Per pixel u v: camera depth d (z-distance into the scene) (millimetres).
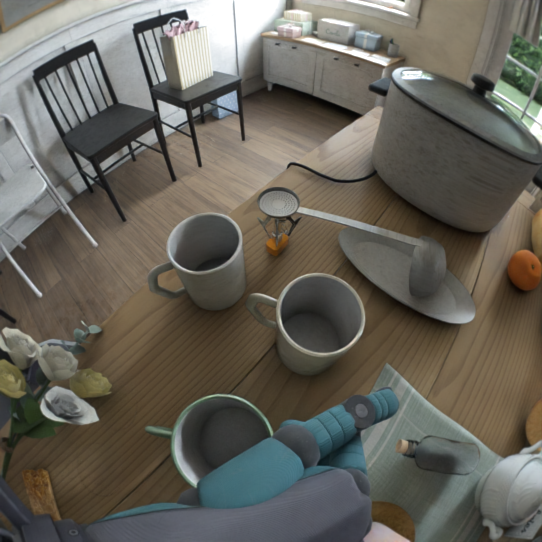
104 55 1162
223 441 262
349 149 535
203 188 1559
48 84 967
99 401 285
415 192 409
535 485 133
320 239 409
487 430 254
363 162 512
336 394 295
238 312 349
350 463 97
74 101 1210
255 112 2047
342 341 304
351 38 1637
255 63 2068
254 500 73
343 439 106
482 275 374
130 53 1275
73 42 958
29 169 1049
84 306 1165
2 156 1022
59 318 1128
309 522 69
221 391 298
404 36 1501
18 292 1198
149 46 1331
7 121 879
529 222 443
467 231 422
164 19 1202
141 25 1128
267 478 81
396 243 392
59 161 1357
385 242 397
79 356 313
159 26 1217
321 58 1706
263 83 2286
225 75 1466
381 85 403
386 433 267
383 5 1456
